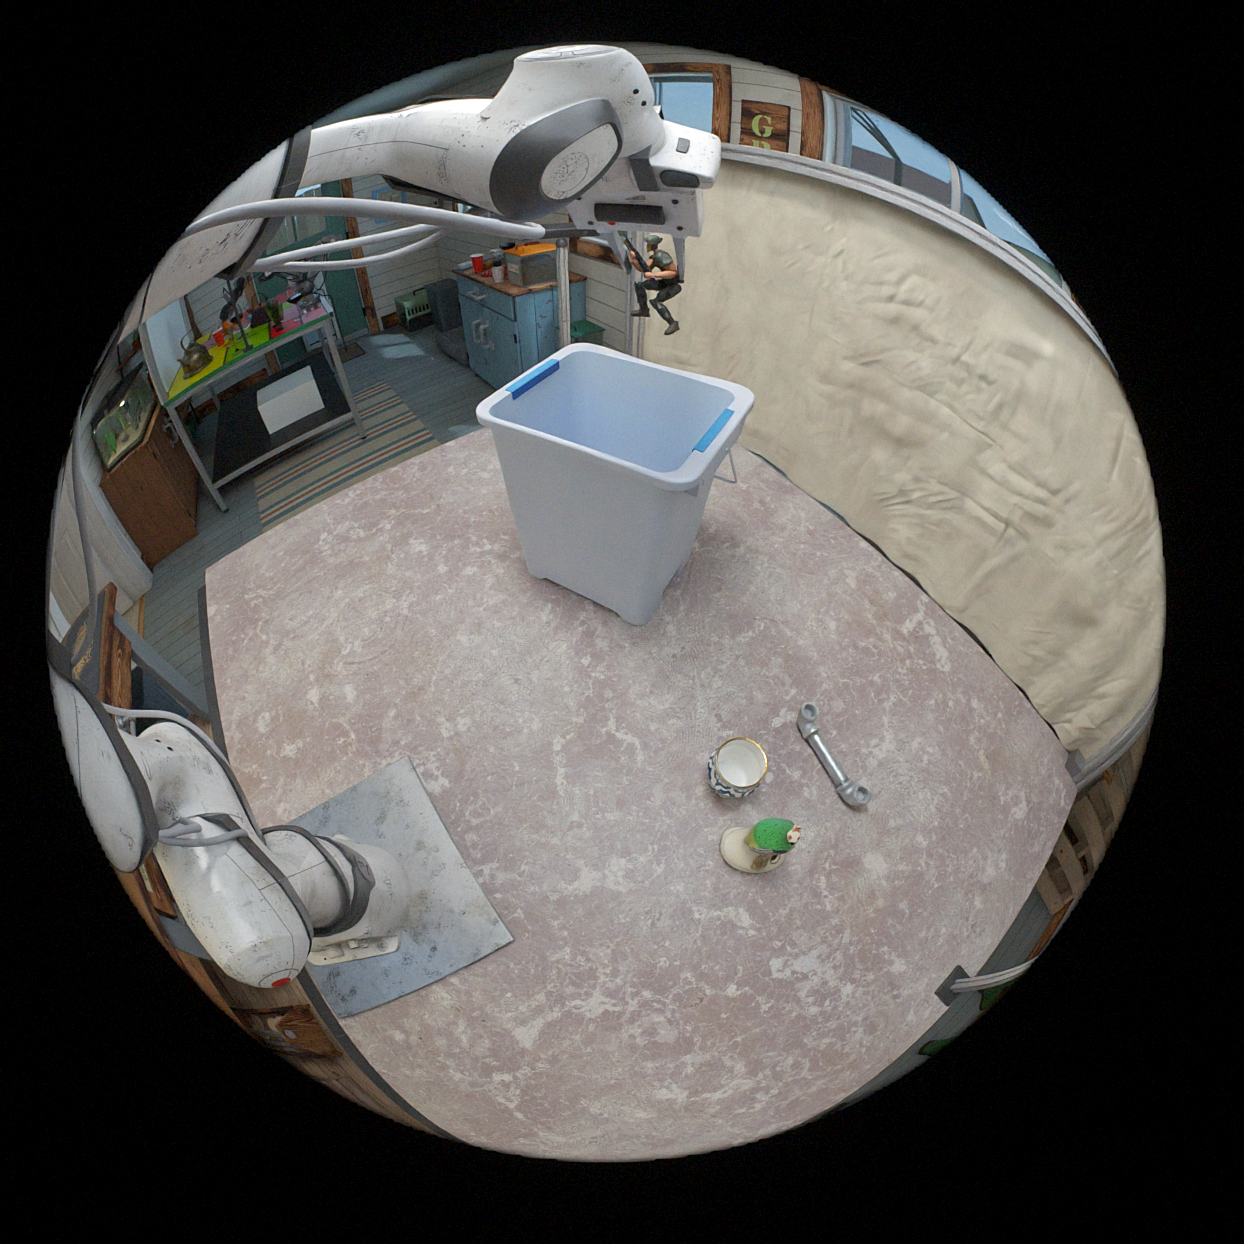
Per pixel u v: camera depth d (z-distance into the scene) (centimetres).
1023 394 50.1
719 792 60.7
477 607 82.8
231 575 87.4
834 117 72.3
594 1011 45.8
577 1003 46.5
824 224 62.3
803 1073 36.8
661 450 78.4
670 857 58.6
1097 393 34.9
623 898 55.3
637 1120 34.0
